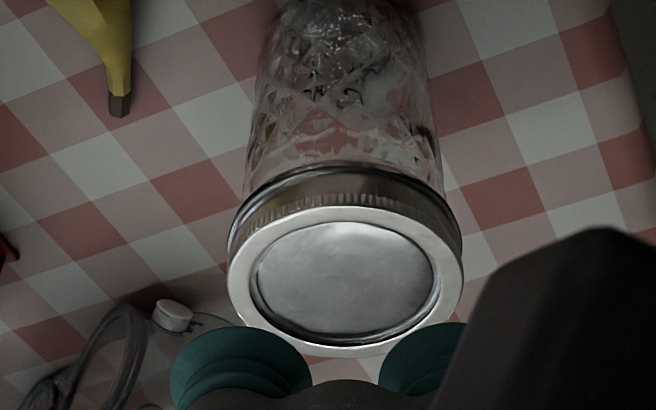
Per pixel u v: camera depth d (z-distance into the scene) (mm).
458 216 444
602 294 60
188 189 433
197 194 435
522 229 450
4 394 549
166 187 432
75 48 379
